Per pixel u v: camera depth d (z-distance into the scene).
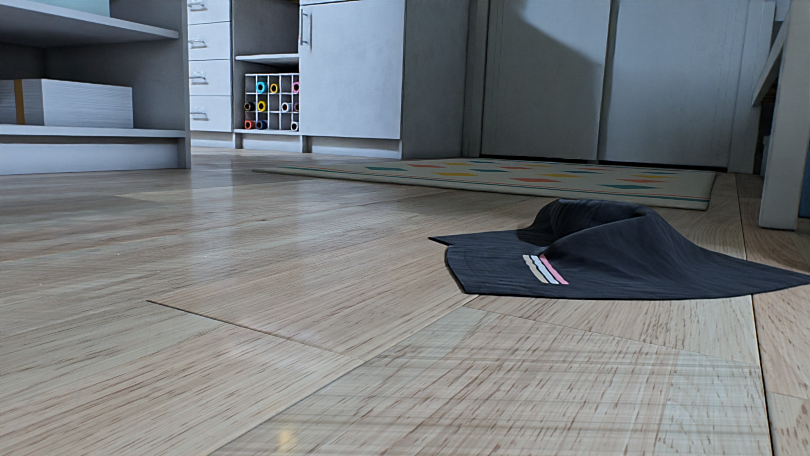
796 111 0.793
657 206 1.070
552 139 2.962
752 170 2.457
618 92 2.810
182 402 0.242
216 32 3.064
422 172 1.697
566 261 0.512
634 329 0.361
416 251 0.573
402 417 0.237
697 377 0.289
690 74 2.645
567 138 2.924
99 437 0.213
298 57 2.872
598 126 2.840
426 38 2.687
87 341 0.305
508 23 3.002
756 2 2.427
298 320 0.352
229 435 0.218
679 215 0.947
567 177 1.726
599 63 2.801
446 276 0.476
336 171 1.578
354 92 2.672
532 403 0.254
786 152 0.805
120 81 1.632
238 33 3.059
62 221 0.666
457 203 0.999
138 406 0.237
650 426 0.237
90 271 0.449
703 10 2.587
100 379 0.261
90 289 0.401
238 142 3.148
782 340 0.352
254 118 3.197
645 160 2.787
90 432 0.216
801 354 0.329
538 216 0.729
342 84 2.700
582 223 0.573
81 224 0.651
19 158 1.206
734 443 0.226
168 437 0.215
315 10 2.725
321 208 0.861
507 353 0.311
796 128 0.795
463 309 0.387
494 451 0.214
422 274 0.480
